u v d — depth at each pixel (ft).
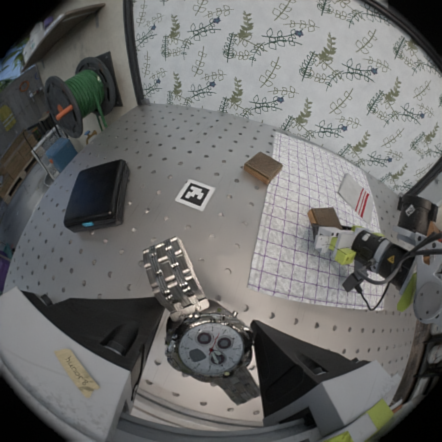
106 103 1.919
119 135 1.481
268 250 0.968
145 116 1.693
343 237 0.693
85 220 0.818
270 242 0.994
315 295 0.838
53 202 1.008
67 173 1.185
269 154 1.430
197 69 1.351
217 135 1.513
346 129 1.308
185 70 1.385
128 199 1.082
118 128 1.582
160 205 1.077
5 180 2.954
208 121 1.649
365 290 0.843
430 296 0.173
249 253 0.964
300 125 1.558
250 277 0.882
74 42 0.808
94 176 0.971
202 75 1.409
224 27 0.841
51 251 0.804
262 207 1.130
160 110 1.775
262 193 1.191
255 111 1.635
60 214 0.962
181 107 1.823
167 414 0.360
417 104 0.485
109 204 0.869
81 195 0.884
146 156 1.310
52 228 0.892
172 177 1.204
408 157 1.009
